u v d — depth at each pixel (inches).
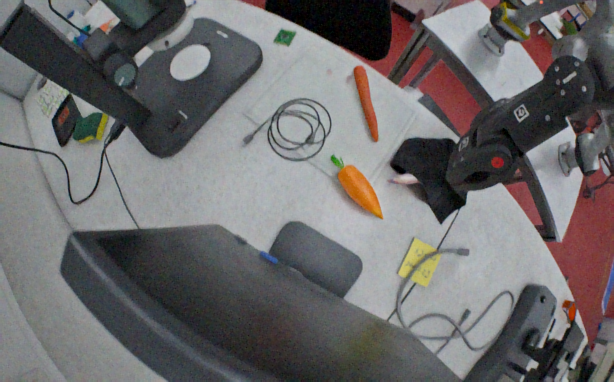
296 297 6.66
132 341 2.26
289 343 3.74
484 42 16.27
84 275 2.37
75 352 7.08
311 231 15.09
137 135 15.18
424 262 14.96
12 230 8.23
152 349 2.26
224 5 18.34
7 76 12.61
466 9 17.32
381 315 14.74
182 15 10.41
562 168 14.61
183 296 3.29
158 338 2.28
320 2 20.11
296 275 9.39
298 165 16.13
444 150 15.67
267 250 15.39
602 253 41.34
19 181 11.62
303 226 15.13
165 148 15.02
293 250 14.93
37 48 4.42
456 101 48.62
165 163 16.17
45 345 5.47
